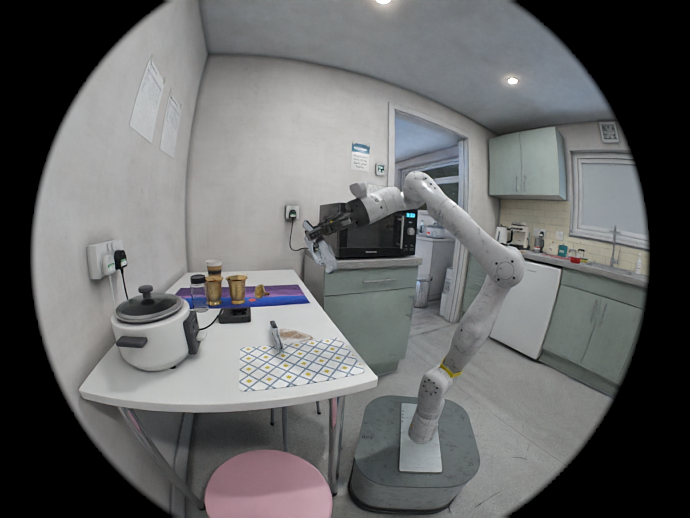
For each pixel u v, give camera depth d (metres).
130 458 0.290
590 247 1.293
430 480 0.467
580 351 1.009
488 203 2.226
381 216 0.563
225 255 1.384
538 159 1.537
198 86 1.064
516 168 1.793
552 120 1.381
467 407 1.083
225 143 1.251
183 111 0.932
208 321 0.658
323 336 0.643
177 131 0.915
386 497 0.490
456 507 0.472
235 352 0.515
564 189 1.457
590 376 0.893
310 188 1.512
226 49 1.034
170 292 0.863
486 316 0.495
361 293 1.227
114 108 0.354
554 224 1.665
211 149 1.225
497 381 1.271
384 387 1.352
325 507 0.313
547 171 1.472
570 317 1.144
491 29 0.683
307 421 1.042
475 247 0.469
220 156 1.257
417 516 0.472
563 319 1.202
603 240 1.157
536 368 1.306
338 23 0.897
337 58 1.268
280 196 1.450
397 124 2.454
